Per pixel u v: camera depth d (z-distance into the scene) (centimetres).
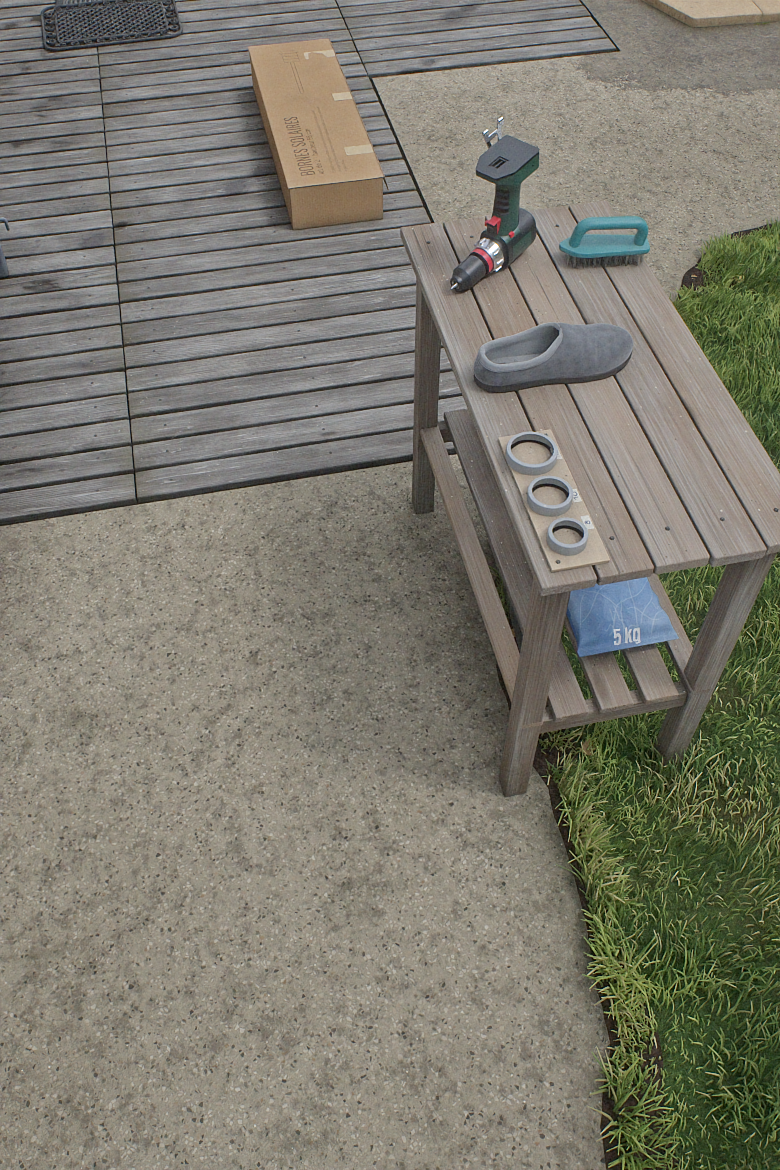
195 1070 169.6
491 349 165.0
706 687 182.3
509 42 398.4
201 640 223.5
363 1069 169.6
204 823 196.9
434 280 183.3
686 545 144.6
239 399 271.1
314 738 208.3
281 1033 173.1
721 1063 167.0
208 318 292.3
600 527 146.7
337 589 232.1
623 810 198.9
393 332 288.0
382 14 415.3
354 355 281.8
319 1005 175.9
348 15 413.5
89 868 191.3
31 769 204.2
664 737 199.7
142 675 217.9
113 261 309.6
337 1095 167.2
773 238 310.6
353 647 222.2
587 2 421.9
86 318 292.5
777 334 288.9
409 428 265.0
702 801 197.1
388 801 199.6
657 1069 169.6
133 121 361.5
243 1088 167.9
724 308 292.3
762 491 151.0
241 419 266.1
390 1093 167.3
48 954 181.5
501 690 215.3
